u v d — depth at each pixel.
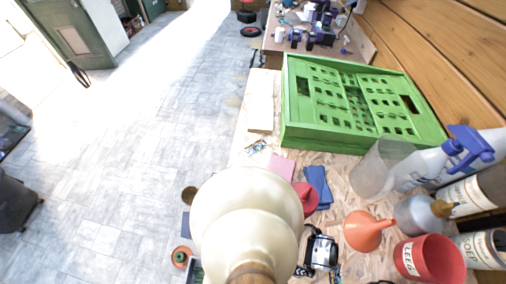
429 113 0.454
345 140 0.421
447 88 0.429
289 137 0.455
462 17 0.380
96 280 0.999
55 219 1.203
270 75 0.663
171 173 1.479
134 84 2.170
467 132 0.251
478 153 0.228
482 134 0.279
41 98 2.061
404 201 0.357
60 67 2.532
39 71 2.495
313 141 0.451
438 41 0.457
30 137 1.674
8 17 3.149
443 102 0.441
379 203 0.395
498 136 0.257
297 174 0.440
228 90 2.067
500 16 0.295
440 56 0.453
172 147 1.624
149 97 2.016
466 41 0.372
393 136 0.395
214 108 1.901
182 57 2.520
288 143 0.462
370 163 0.458
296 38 0.857
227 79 2.189
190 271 1.022
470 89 0.364
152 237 1.186
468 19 0.364
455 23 0.400
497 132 0.259
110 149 1.600
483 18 0.329
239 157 0.464
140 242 1.161
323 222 0.374
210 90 2.068
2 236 1.093
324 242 0.298
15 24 3.302
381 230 0.332
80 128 1.750
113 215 1.255
